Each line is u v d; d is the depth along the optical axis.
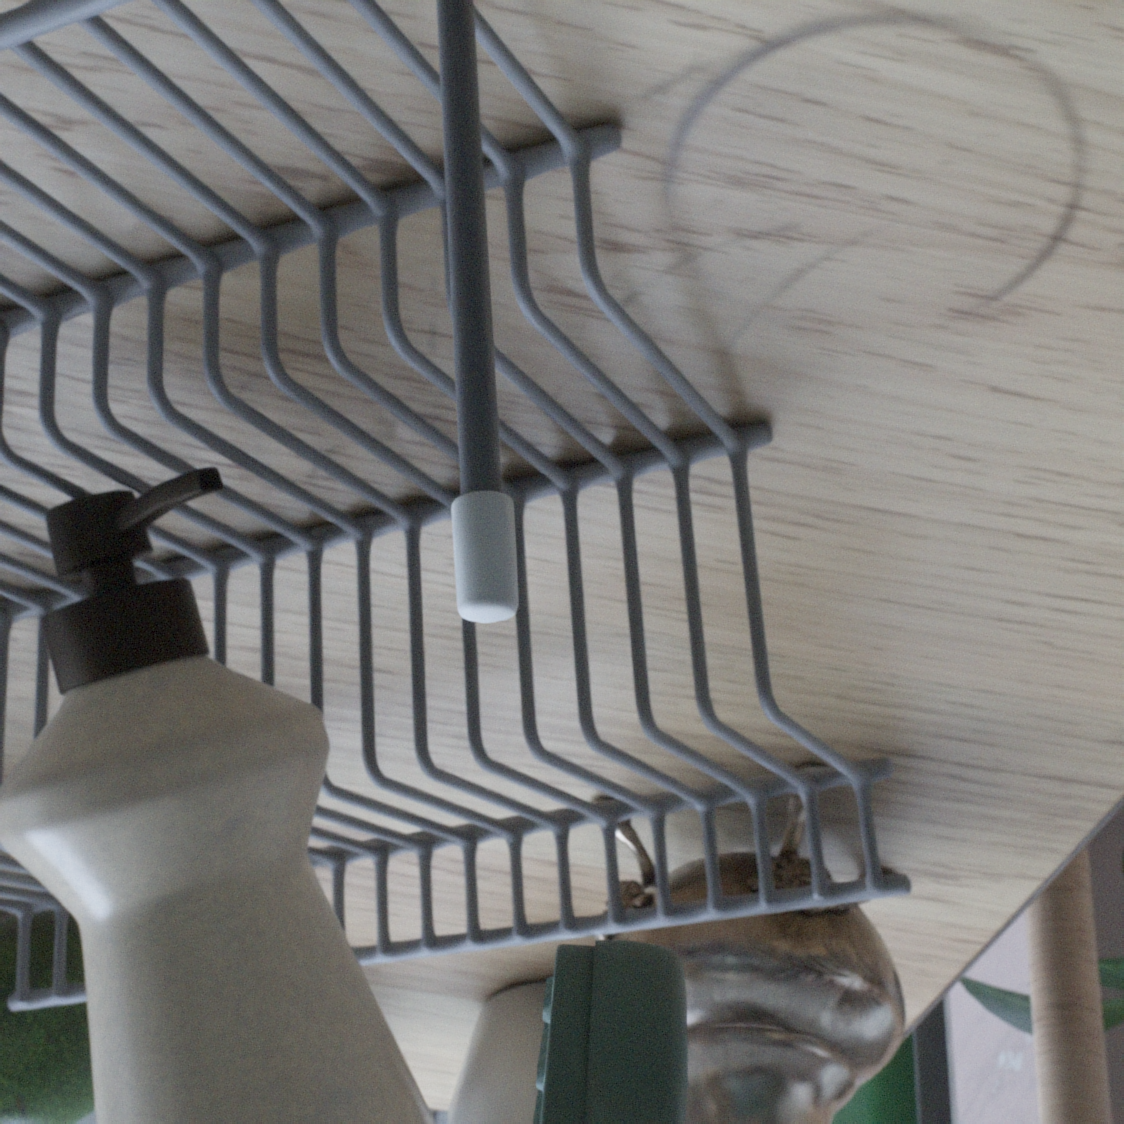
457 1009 0.617
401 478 0.390
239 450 0.353
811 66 0.296
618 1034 0.141
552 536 0.402
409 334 0.354
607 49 0.297
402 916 0.563
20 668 0.463
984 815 0.486
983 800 0.480
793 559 0.402
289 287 0.346
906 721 0.452
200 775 0.327
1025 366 0.348
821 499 0.385
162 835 0.328
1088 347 0.343
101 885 0.333
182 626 0.352
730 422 0.367
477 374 0.206
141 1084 0.328
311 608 0.396
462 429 0.204
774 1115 0.438
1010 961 1.356
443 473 0.387
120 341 0.362
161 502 0.342
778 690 0.445
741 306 0.341
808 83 0.299
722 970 0.441
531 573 0.414
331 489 0.395
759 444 0.365
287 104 0.290
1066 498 0.379
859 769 0.401
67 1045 0.510
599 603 0.421
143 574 0.420
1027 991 1.315
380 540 0.408
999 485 0.377
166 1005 0.329
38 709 0.420
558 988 0.147
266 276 0.327
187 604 0.355
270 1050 0.327
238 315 0.353
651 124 0.308
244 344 0.360
